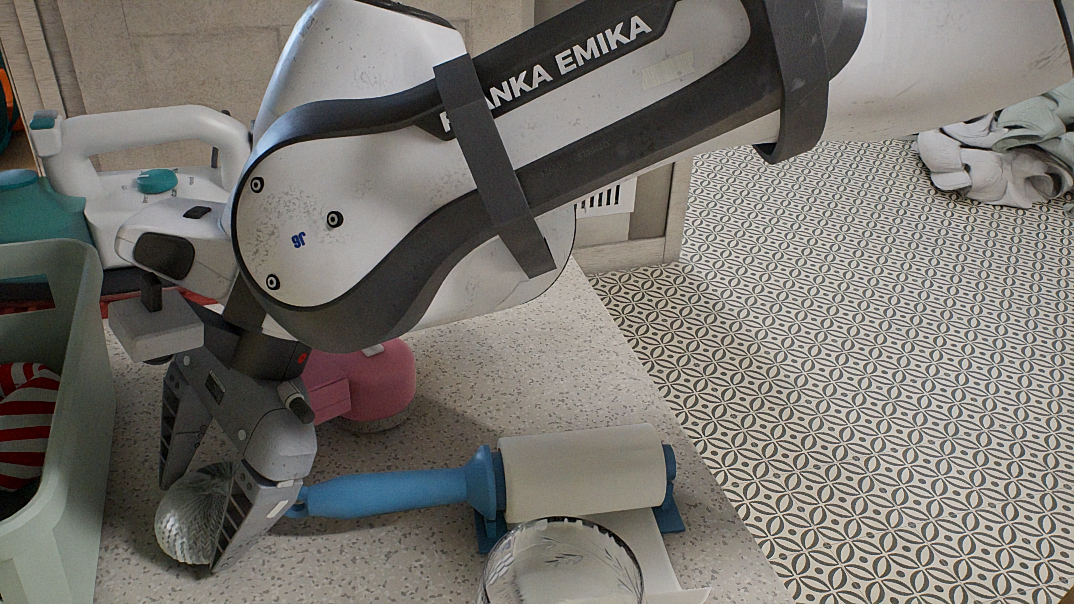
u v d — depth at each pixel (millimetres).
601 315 792
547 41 307
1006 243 2787
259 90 1856
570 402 693
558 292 821
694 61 293
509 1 1891
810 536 1778
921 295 2523
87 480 535
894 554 1747
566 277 842
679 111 295
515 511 554
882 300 2495
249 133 785
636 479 562
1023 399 2156
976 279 2604
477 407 685
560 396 699
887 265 2653
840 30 284
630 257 2567
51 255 621
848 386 2174
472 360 733
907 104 315
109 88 1774
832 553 1744
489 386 706
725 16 290
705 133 300
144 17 1720
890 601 1655
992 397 2158
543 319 784
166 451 576
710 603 543
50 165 737
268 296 346
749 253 2684
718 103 293
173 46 1768
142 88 1792
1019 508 1860
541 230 419
